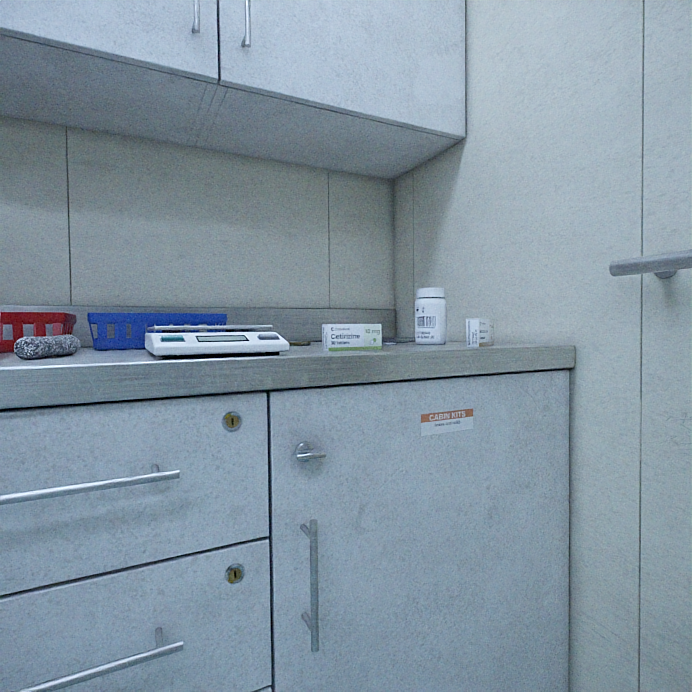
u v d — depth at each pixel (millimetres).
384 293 1311
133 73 756
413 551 656
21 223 918
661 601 676
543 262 853
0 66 733
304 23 848
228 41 786
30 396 435
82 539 467
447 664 689
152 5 730
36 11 661
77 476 463
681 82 637
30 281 927
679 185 642
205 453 521
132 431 486
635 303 701
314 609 541
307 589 581
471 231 1026
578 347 791
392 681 644
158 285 1037
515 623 753
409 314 1257
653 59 669
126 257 1006
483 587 719
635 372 703
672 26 646
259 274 1143
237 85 801
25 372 433
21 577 444
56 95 824
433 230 1152
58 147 944
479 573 714
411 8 955
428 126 981
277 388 549
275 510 560
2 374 425
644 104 682
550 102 831
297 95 845
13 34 657
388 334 1300
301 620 578
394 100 941
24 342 525
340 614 604
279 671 566
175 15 746
